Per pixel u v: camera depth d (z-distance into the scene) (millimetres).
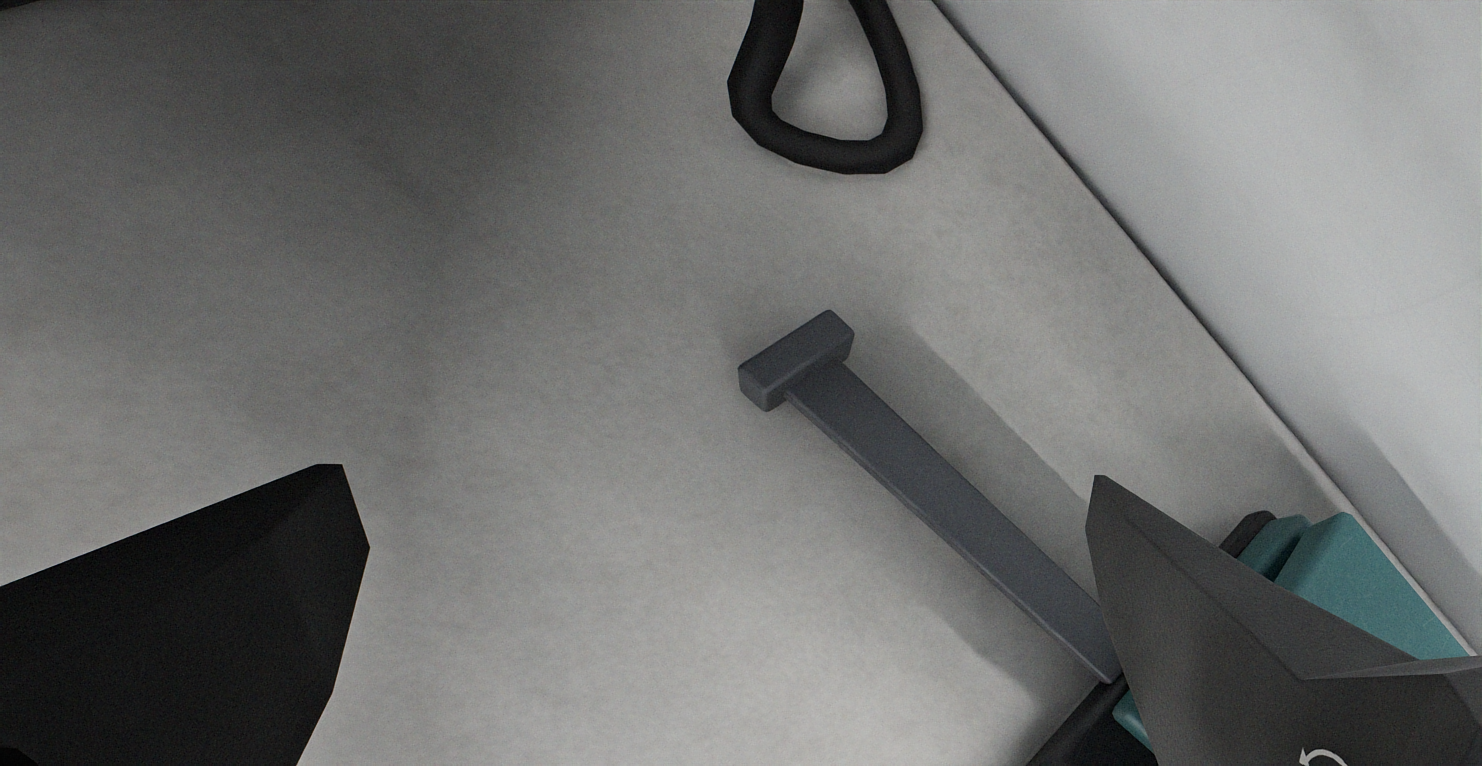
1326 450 251
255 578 65
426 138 141
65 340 116
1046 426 201
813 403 160
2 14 116
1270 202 188
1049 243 207
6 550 112
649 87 160
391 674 131
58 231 117
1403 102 150
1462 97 143
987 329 195
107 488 117
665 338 158
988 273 196
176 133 124
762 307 168
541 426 145
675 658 153
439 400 138
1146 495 215
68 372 116
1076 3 177
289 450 128
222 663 63
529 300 146
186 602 59
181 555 62
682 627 154
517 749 139
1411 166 160
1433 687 70
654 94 161
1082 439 206
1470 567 253
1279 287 207
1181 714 103
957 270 192
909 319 185
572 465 147
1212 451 229
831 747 167
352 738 128
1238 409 236
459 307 141
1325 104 160
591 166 154
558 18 153
